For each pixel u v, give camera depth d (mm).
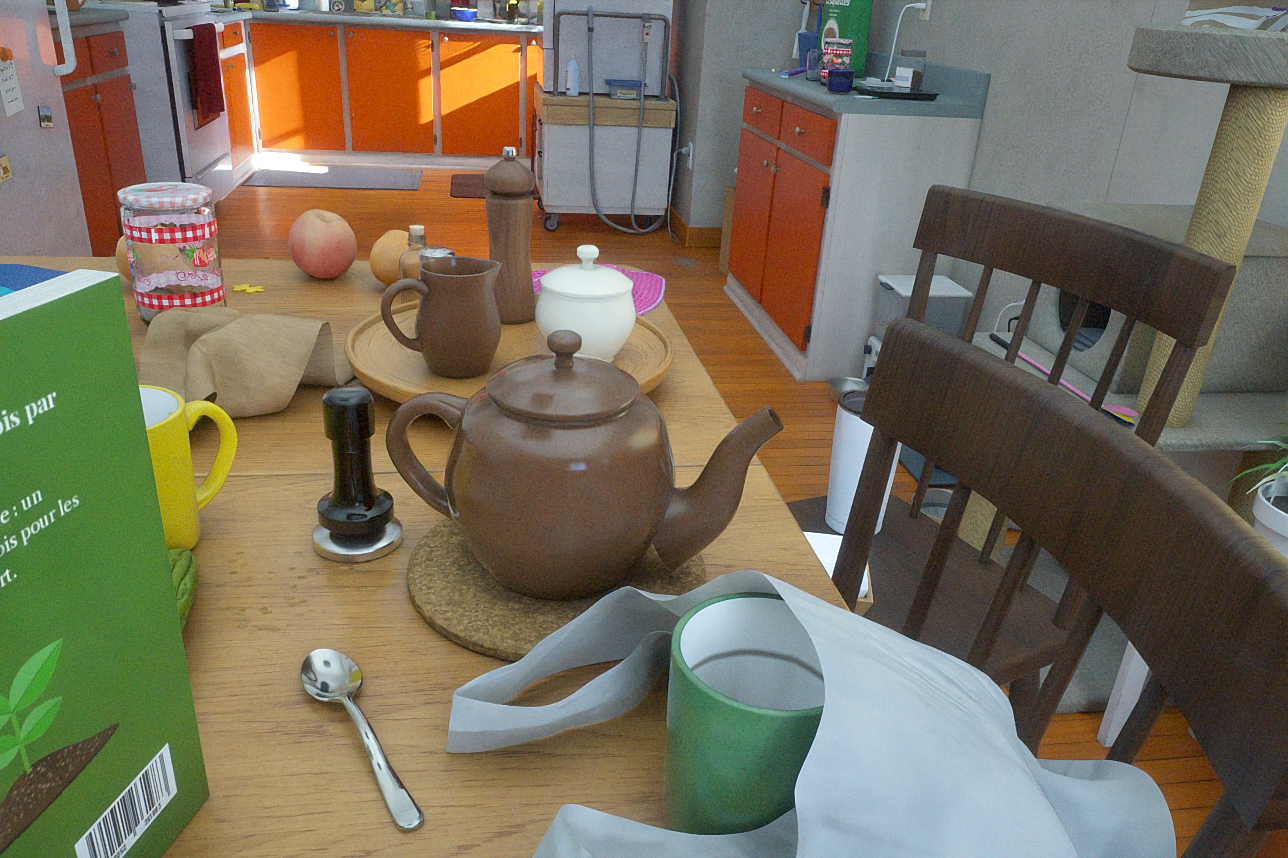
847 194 2799
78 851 358
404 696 512
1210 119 1914
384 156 5915
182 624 522
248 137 5483
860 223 2843
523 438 530
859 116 2708
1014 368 638
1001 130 2668
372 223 4601
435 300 807
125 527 361
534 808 448
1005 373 634
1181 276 988
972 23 2812
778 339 3262
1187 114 1975
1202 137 1935
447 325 809
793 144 3052
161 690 396
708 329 3446
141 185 969
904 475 2474
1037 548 1164
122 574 362
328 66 5642
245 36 5528
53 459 320
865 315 2971
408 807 441
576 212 4583
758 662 459
